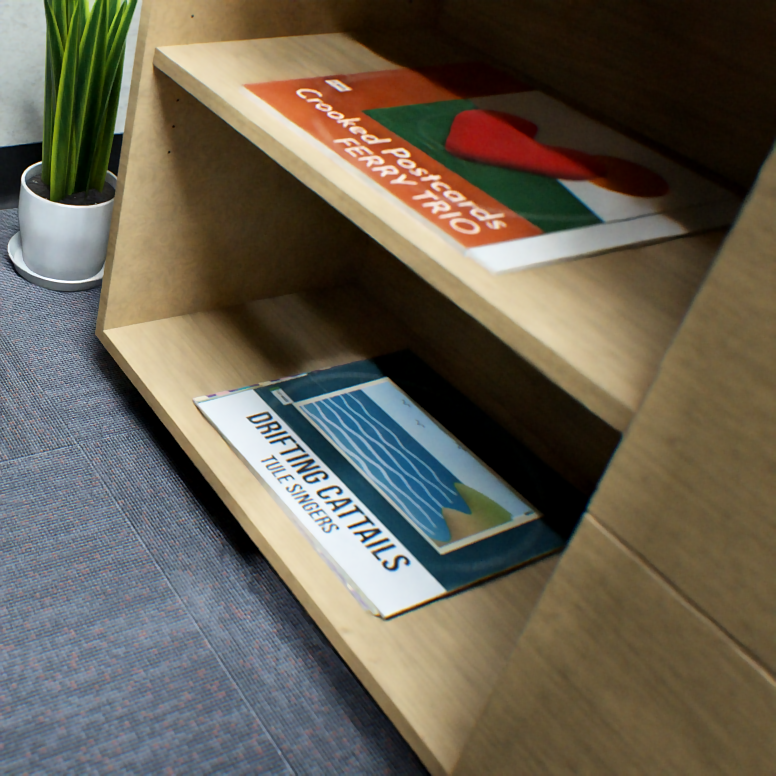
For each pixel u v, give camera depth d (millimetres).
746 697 572
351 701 988
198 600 1073
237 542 1145
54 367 1375
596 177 914
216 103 1017
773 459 539
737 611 570
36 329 1442
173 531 1150
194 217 1263
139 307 1307
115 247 1237
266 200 1298
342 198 868
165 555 1120
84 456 1237
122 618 1045
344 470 1109
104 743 929
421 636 949
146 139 1169
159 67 1105
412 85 1061
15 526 1135
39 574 1082
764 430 541
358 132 949
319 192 894
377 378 1251
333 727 963
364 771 929
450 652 937
